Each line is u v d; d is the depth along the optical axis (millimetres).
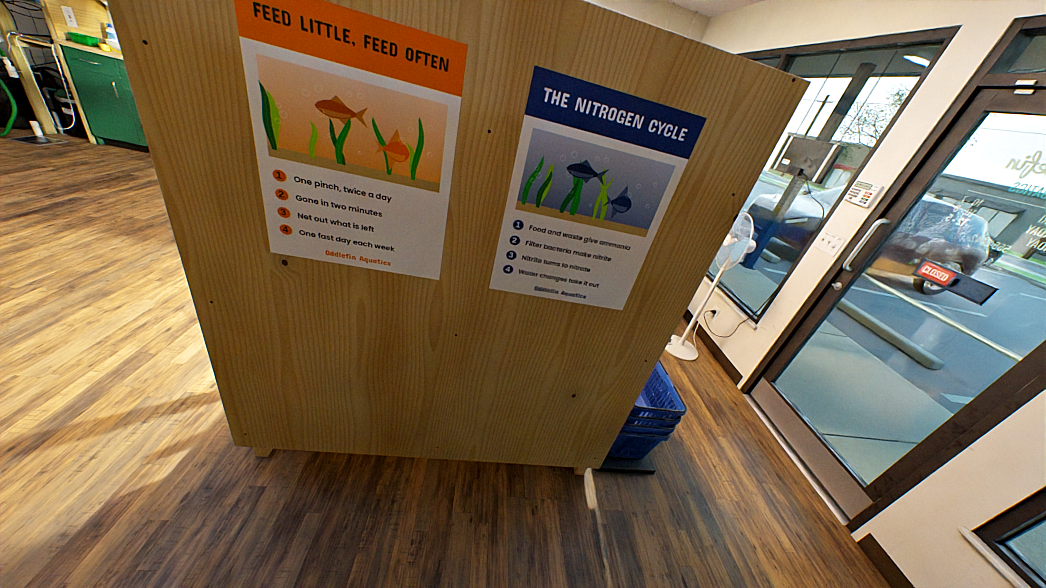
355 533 1284
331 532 1269
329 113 795
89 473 1241
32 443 1274
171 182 837
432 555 1285
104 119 3416
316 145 826
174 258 2338
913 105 1854
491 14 731
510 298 1099
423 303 1078
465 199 925
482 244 996
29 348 1572
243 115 781
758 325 2587
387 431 1361
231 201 872
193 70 732
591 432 1486
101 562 1063
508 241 998
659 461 1902
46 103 3538
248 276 978
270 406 1237
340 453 1517
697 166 938
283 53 731
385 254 983
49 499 1156
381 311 1078
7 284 1834
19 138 3221
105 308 1858
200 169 829
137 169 3285
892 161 1906
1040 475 1270
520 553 1361
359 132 820
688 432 2143
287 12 698
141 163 3412
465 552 1319
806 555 1649
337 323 1086
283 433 1313
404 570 1228
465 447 1457
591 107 839
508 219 964
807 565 1608
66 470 1232
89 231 2357
